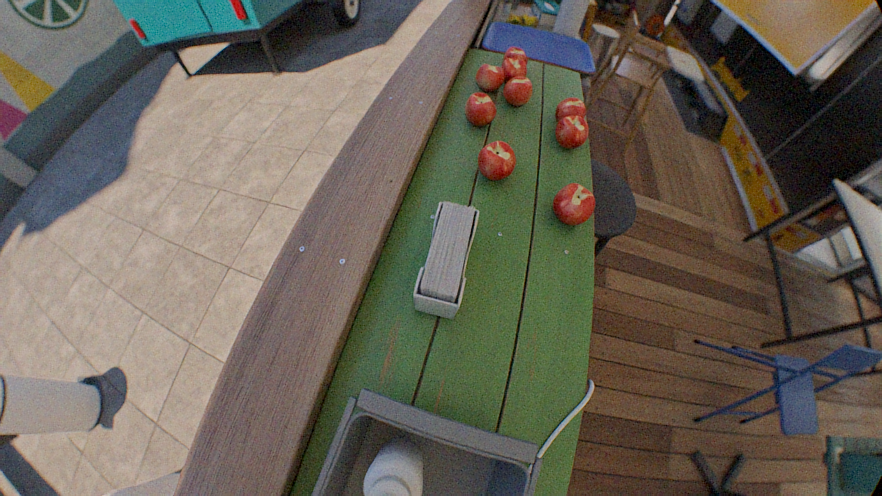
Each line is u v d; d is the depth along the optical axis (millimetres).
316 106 2163
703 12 2202
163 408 1105
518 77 608
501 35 929
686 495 865
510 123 623
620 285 1401
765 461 855
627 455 1000
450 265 370
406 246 474
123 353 1227
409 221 497
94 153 2133
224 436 291
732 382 1092
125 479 905
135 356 1221
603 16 3433
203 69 2725
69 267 1488
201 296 1402
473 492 299
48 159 2198
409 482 221
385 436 335
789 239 1371
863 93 694
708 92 2164
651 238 1537
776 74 1352
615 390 1149
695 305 1320
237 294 1410
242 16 1754
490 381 372
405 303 428
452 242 359
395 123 550
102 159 2067
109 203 1770
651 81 1460
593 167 838
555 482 302
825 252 1442
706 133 2102
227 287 1429
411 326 412
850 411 840
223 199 1726
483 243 475
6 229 1709
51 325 1265
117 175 1930
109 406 1073
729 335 1220
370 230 432
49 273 1466
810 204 1007
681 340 1234
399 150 513
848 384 926
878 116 625
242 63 2682
